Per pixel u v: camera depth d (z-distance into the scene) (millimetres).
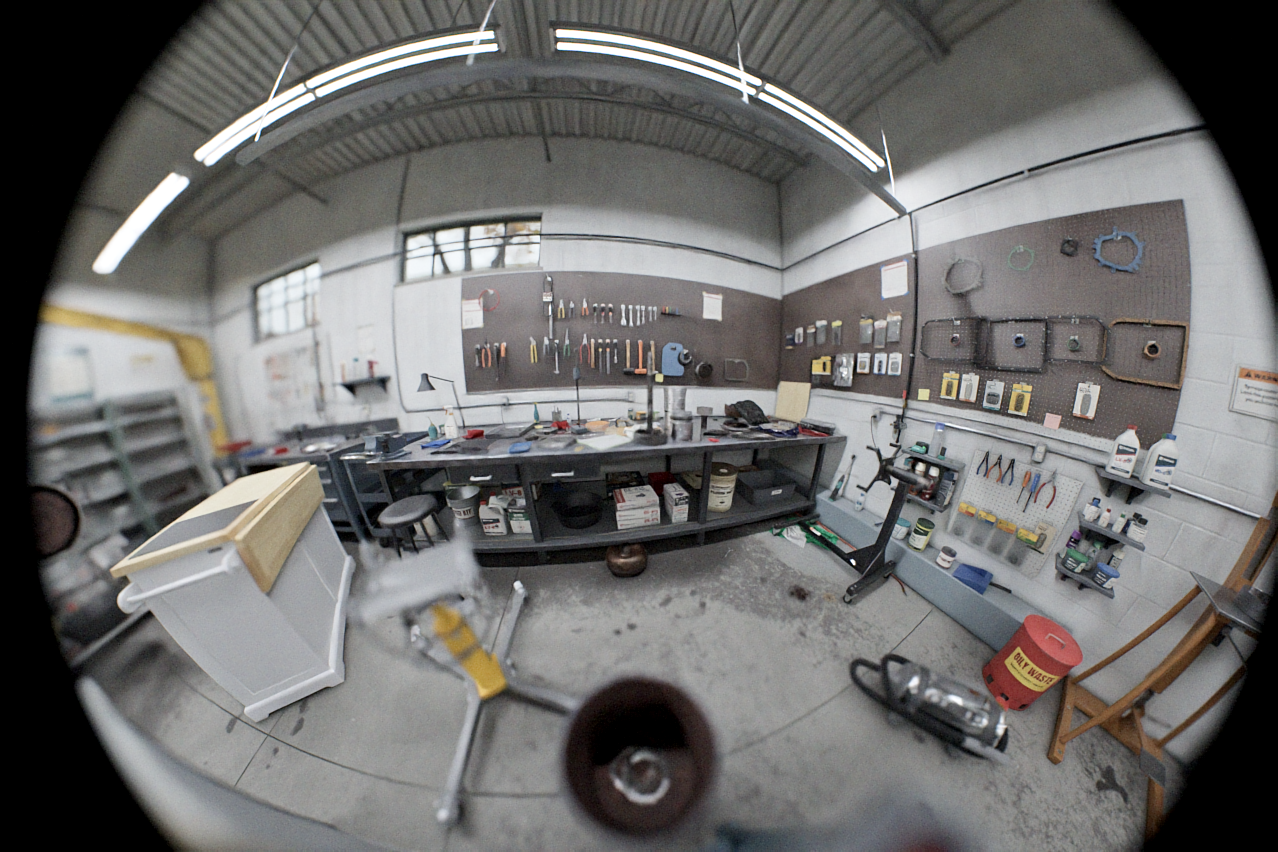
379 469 1019
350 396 1589
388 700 458
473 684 621
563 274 1920
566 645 963
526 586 1302
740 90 663
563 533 1593
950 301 897
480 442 1469
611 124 1397
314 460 977
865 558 1234
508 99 782
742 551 1704
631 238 1926
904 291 1183
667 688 506
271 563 321
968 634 646
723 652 950
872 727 474
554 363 2132
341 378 1435
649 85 403
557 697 656
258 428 1127
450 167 1258
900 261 1142
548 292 1889
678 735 581
